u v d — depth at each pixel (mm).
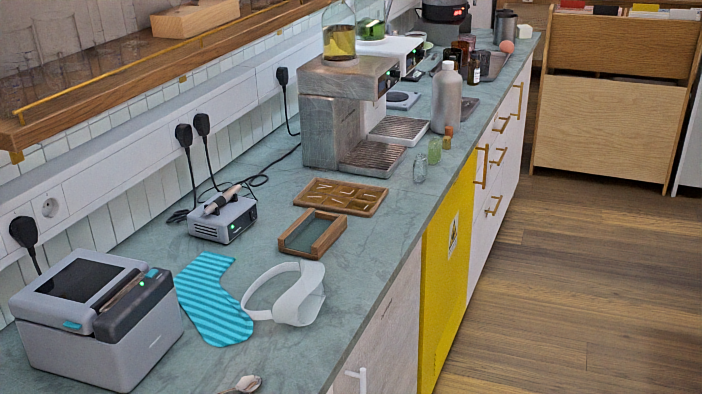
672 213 3286
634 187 3552
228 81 1612
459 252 2139
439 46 2857
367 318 1192
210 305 1206
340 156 1734
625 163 3461
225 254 1378
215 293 1240
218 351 1104
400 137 1862
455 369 2324
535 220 3259
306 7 1596
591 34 3260
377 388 1472
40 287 1032
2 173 1114
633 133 3372
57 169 1166
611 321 2540
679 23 3061
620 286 2744
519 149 3243
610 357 2359
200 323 1163
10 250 1080
